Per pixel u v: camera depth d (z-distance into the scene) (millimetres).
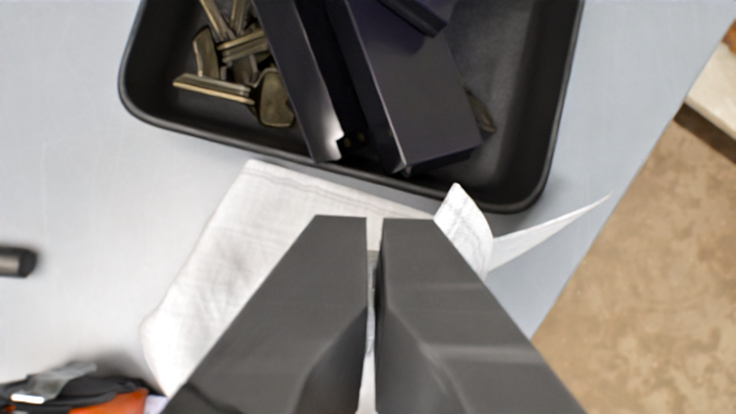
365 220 90
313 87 220
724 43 876
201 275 255
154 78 257
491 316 74
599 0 303
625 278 1031
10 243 270
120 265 272
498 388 65
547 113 253
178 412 59
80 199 274
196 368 64
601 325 1018
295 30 217
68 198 274
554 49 262
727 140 1074
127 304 270
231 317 266
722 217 1055
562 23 262
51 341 266
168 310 250
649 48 301
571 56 250
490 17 289
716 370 1021
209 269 257
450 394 66
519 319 280
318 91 220
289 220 277
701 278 1039
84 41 284
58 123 278
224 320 264
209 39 258
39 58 281
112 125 280
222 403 61
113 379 255
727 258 1047
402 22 243
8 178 274
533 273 283
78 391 228
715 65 875
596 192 290
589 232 287
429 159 233
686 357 1020
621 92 297
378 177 239
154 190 277
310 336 70
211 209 278
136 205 276
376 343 88
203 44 263
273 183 273
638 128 295
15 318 266
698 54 302
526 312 281
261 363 66
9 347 264
